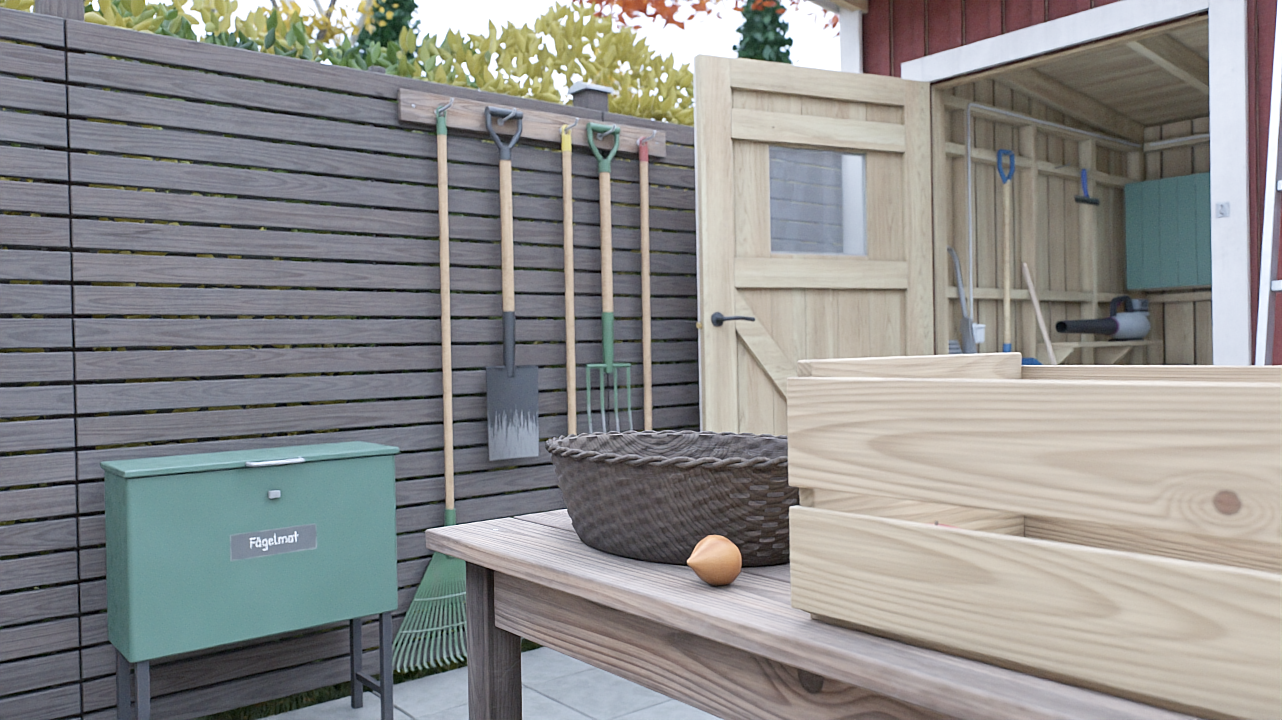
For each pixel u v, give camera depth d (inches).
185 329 96.20
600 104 129.74
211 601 86.93
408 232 111.20
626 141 130.17
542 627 38.92
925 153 145.00
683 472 34.01
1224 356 116.03
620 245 130.59
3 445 86.72
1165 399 19.96
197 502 86.23
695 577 33.43
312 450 96.32
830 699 27.47
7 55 87.09
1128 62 183.69
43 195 88.73
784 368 134.49
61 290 89.60
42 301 88.66
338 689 125.36
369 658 108.01
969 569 23.36
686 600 30.44
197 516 86.23
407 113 110.28
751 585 32.17
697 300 139.29
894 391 24.84
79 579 91.16
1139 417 20.35
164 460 89.93
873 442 25.35
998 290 179.43
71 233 90.34
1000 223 184.99
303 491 92.15
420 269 112.15
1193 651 19.67
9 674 86.92
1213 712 20.18
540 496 122.29
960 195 173.75
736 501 33.79
